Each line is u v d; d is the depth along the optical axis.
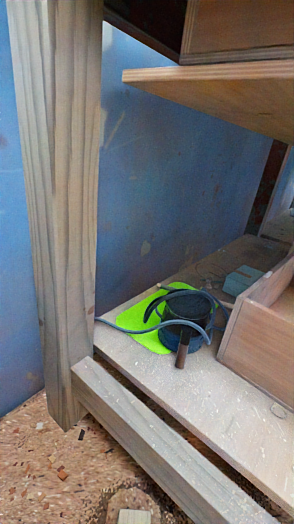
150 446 0.342
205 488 0.306
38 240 0.344
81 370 0.435
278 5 0.179
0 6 0.291
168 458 0.330
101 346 0.467
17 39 0.250
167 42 0.379
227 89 0.235
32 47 0.239
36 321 0.512
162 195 0.694
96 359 0.687
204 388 0.413
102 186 0.514
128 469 0.474
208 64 0.210
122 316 0.547
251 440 0.347
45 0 0.215
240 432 0.355
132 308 0.577
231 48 0.205
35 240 0.349
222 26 0.204
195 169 0.781
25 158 0.304
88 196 0.329
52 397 0.497
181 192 0.767
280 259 0.987
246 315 0.401
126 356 0.453
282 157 1.068
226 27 0.203
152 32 0.351
